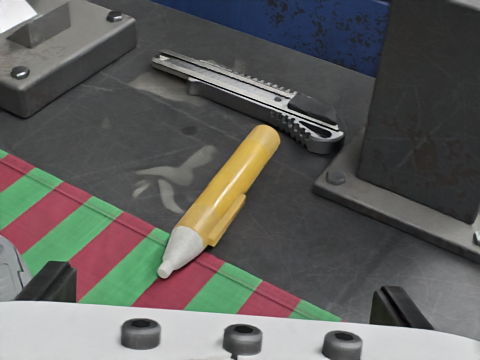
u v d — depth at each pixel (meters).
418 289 0.355
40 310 0.112
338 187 0.401
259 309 0.336
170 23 0.559
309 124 0.442
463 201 0.376
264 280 0.355
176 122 0.455
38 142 0.432
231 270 0.355
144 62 0.511
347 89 0.497
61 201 0.388
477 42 0.323
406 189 0.393
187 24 0.559
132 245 0.365
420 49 0.342
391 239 0.382
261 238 0.378
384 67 0.358
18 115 0.449
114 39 0.496
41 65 0.454
